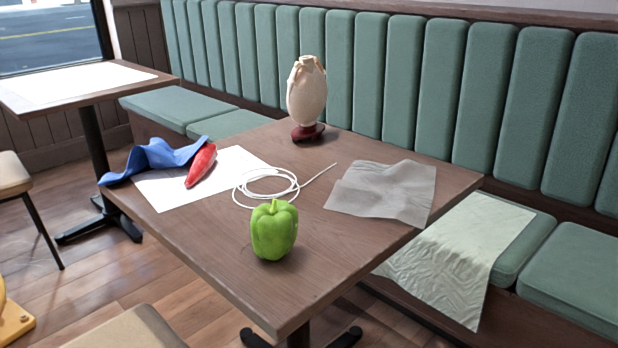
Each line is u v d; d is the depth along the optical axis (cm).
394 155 110.8
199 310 165.5
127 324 99.2
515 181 144.9
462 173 100.9
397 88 166.5
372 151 113.4
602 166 125.6
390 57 164.1
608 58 114.3
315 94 115.8
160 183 100.0
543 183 138.7
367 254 74.5
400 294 152.8
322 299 66.0
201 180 100.8
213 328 157.2
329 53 185.6
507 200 145.5
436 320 144.4
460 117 151.8
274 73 216.9
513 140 140.6
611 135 121.0
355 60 177.0
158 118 238.4
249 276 70.1
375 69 171.0
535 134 134.9
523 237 125.8
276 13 201.1
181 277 183.0
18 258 197.0
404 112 167.9
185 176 102.9
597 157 124.5
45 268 190.1
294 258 74.0
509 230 129.1
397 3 162.2
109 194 97.9
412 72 159.6
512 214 136.9
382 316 160.5
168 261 192.9
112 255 197.7
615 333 97.7
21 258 197.0
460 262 122.3
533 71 129.1
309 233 80.6
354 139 121.1
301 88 112.0
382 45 165.8
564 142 129.5
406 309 159.1
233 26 228.4
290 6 196.3
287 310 63.1
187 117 229.2
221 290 69.4
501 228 130.1
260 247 71.5
